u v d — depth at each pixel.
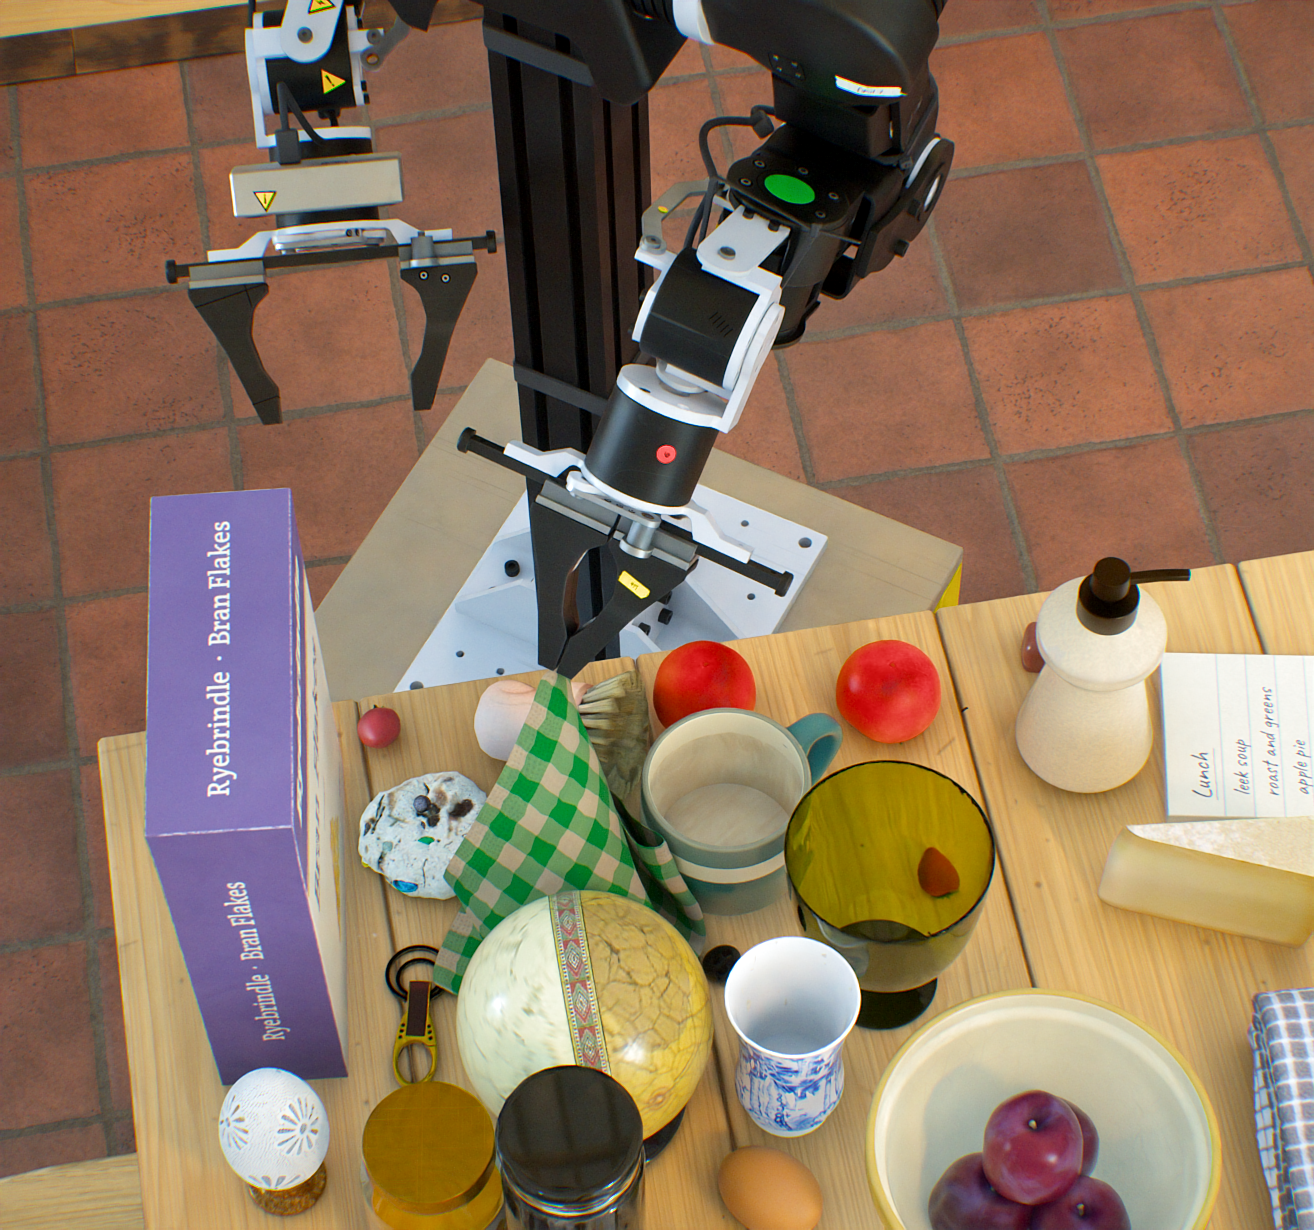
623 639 2.136
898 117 1.673
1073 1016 1.655
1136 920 1.780
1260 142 3.046
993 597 2.786
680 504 1.641
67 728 2.738
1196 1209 1.598
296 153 1.763
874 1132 1.610
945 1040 1.651
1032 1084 1.686
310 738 1.634
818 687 1.863
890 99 1.585
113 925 2.638
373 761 1.844
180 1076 1.743
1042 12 3.139
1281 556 1.903
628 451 1.622
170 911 1.575
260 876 1.552
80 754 2.724
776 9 1.541
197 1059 1.749
